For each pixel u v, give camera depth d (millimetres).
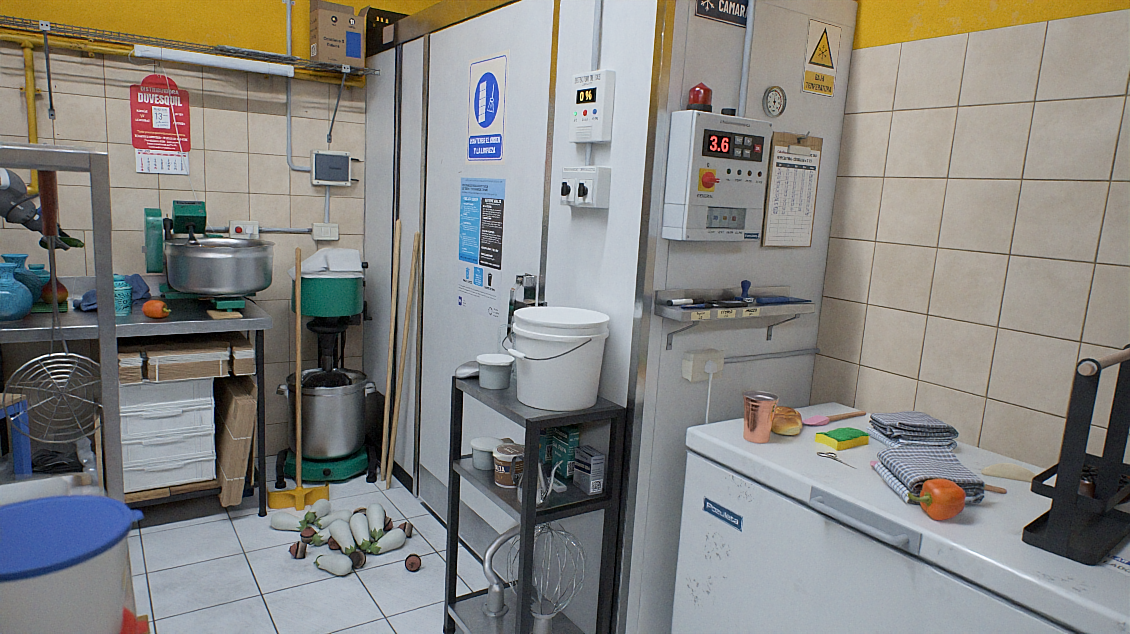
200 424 3072
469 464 2300
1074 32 1775
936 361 2103
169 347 2960
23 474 2368
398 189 3482
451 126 2966
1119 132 1709
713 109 2016
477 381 2255
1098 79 1738
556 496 2097
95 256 1156
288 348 3855
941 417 2098
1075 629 1213
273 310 3780
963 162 2013
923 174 2110
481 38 2712
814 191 2274
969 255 2011
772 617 1748
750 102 2089
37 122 3108
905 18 2139
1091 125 1754
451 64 2939
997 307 1955
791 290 2334
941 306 2083
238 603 2546
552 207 2360
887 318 2226
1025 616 1266
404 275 3494
